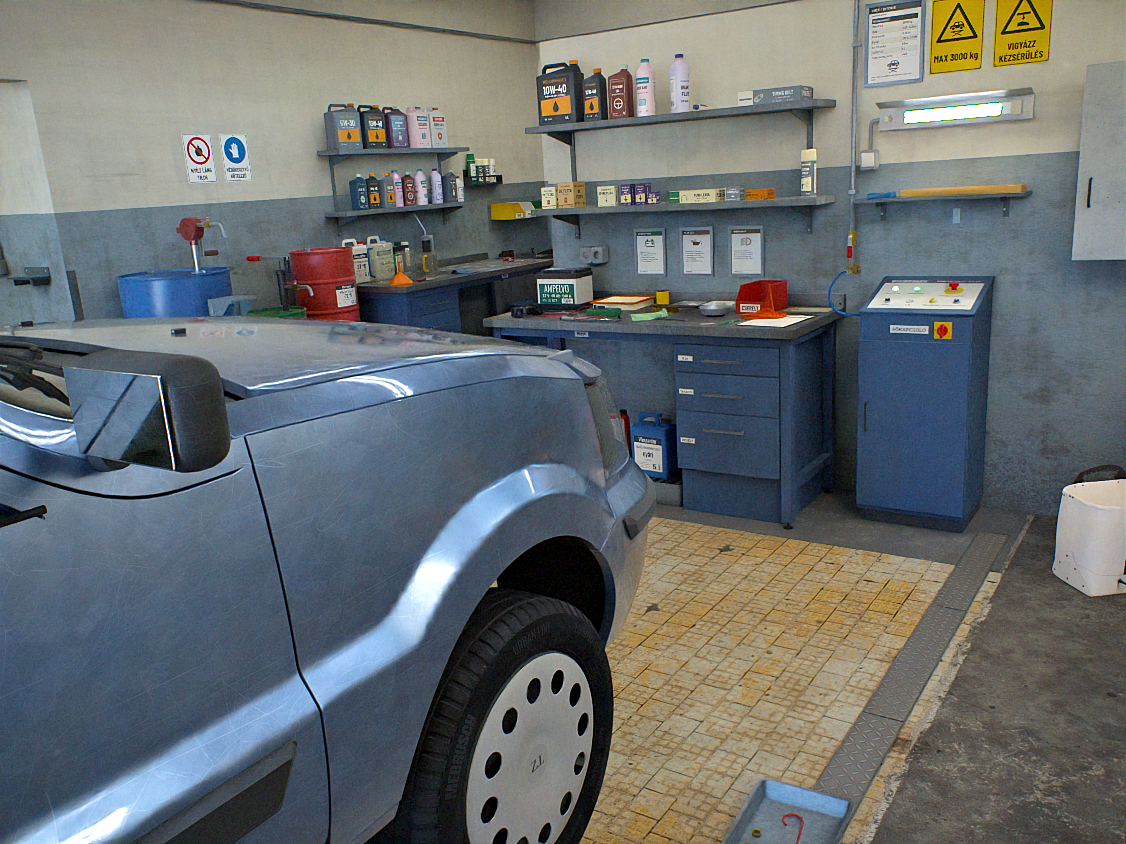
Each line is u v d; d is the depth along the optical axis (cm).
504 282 834.7
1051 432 409.4
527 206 825.4
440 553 152.8
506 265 741.2
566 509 180.4
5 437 102.0
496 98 804.0
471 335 206.8
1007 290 405.4
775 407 409.4
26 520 102.3
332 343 170.9
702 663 311.6
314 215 654.4
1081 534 343.6
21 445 103.1
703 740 270.1
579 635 189.8
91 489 108.2
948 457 395.7
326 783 132.7
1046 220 391.5
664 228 483.8
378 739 140.7
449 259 769.8
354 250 663.3
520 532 167.3
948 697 284.1
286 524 129.0
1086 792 240.0
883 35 407.7
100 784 108.0
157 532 114.0
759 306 435.9
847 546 397.9
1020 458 418.7
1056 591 347.1
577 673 191.1
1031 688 286.4
